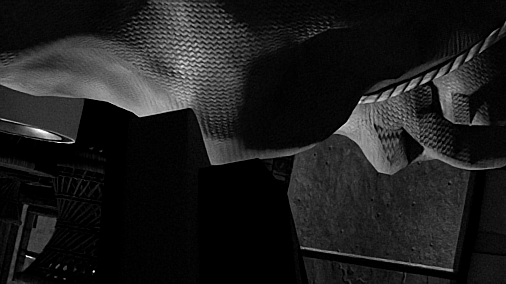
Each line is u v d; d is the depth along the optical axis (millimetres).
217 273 85
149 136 93
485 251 1297
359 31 747
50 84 764
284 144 796
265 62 689
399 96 878
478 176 1313
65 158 2831
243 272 84
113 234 84
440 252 1316
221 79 690
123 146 92
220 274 84
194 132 96
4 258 4156
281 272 83
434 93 877
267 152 796
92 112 3070
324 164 1478
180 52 679
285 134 790
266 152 795
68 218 2884
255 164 94
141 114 782
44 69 723
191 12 659
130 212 86
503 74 869
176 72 690
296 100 778
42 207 9260
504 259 1274
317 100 796
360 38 757
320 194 1471
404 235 1359
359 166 1435
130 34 670
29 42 620
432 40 798
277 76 716
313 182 1484
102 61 713
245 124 734
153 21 665
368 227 1401
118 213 86
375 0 670
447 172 1335
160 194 87
